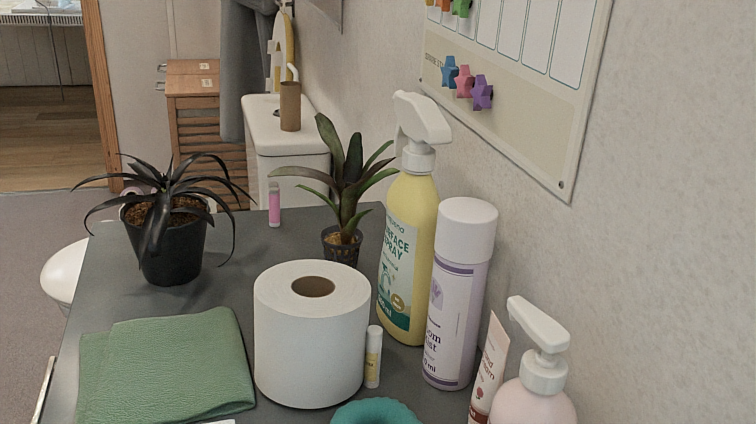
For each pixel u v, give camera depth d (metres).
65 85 4.349
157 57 2.623
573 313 0.500
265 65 1.984
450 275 0.555
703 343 0.370
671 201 0.386
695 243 0.370
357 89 1.106
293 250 0.846
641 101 0.405
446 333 0.582
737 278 0.342
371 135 1.041
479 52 0.617
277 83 1.833
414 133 0.595
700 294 0.369
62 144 3.330
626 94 0.419
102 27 2.513
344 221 0.761
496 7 0.576
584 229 0.477
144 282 0.756
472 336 0.589
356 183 0.722
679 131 0.375
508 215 0.594
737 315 0.344
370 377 0.604
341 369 0.567
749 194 0.331
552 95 0.498
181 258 0.732
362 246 0.867
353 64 1.120
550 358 0.417
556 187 0.502
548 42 0.497
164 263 0.727
